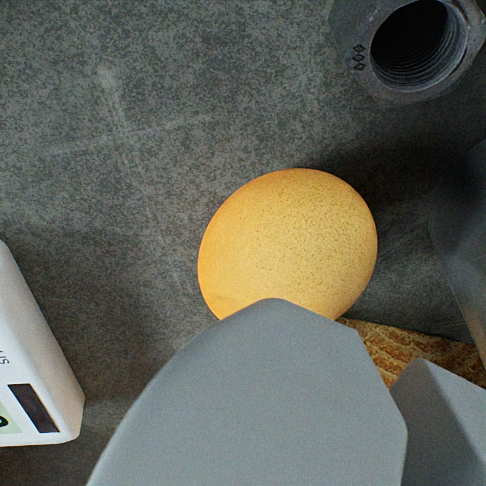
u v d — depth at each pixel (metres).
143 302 0.207
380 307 0.217
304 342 0.065
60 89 0.149
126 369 0.234
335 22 0.133
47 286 0.198
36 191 0.170
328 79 0.152
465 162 0.169
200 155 0.165
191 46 0.143
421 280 0.208
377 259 0.199
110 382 0.239
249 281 0.144
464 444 0.061
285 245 0.138
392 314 0.220
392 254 0.198
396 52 0.139
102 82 0.148
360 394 0.058
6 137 0.157
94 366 0.231
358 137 0.165
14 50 0.141
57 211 0.176
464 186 0.166
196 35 0.141
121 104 0.153
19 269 0.189
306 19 0.140
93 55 0.143
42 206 0.174
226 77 0.149
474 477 0.058
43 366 0.200
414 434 0.073
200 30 0.141
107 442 0.272
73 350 0.223
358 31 0.119
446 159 0.172
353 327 0.216
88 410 0.253
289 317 0.071
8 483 0.294
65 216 0.178
